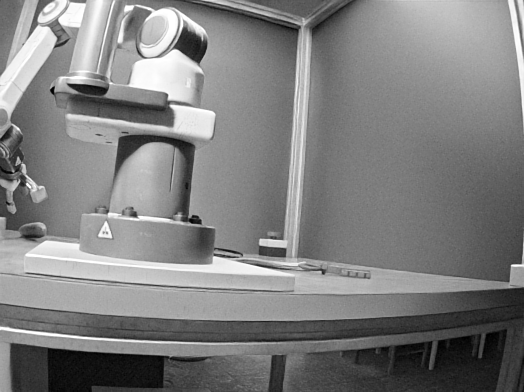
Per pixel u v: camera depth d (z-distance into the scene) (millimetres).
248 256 1297
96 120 478
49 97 1293
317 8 1521
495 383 2485
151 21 543
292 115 1618
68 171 1309
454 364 3061
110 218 472
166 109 510
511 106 774
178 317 411
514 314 637
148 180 509
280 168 1587
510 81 777
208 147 1490
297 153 1571
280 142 1593
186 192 542
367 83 1267
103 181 1350
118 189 518
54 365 1364
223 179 1503
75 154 1320
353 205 1275
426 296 530
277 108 1597
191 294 417
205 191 1477
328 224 1388
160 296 405
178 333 428
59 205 1292
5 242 707
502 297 596
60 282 370
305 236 1514
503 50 793
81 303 376
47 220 1274
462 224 879
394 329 531
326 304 472
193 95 545
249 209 1533
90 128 494
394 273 922
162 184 514
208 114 530
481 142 849
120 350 396
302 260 1310
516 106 762
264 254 1430
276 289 464
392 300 508
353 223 1264
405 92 1101
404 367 3033
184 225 490
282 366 1491
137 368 1487
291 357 3275
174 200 522
